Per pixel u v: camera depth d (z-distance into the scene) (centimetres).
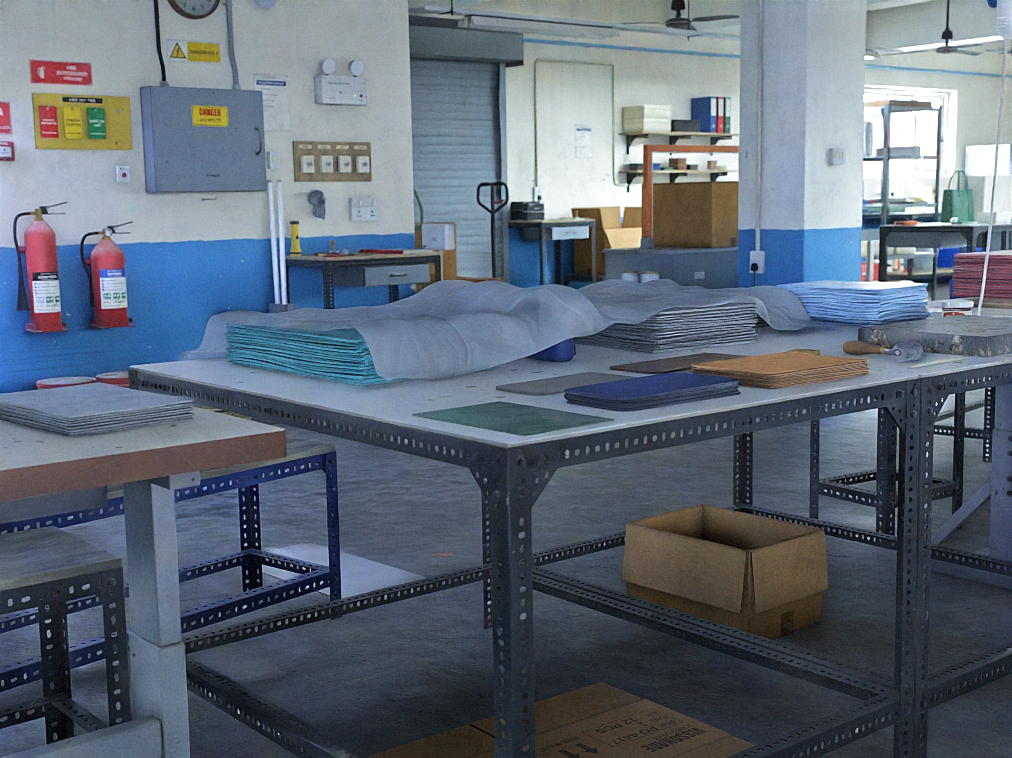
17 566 224.9
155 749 195.0
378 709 284.5
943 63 1551.7
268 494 496.8
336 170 738.3
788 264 772.6
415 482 512.9
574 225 1142.4
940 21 1383.6
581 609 350.6
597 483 504.9
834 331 310.6
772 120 771.5
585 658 313.3
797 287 332.4
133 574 198.6
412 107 1083.6
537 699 288.3
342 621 344.5
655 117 1223.3
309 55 722.7
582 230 1148.7
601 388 209.7
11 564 226.2
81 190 650.2
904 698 240.5
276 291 712.3
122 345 670.8
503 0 1135.7
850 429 610.7
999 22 324.1
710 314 283.2
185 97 665.5
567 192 1202.6
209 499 490.4
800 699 285.9
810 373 226.0
